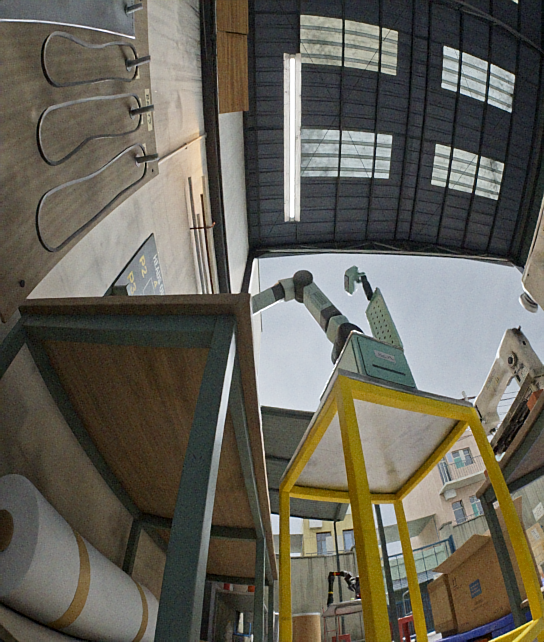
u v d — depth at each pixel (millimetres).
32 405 580
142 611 573
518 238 6181
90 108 516
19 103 288
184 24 1641
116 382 648
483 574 1034
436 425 635
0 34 191
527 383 816
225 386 431
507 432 937
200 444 342
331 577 2988
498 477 456
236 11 2124
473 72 4635
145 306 539
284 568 557
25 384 559
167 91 1539
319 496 733
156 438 759
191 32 1812
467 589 1136
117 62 593
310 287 1217
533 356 873
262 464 808
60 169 444
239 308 544
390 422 612
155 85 1358
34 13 248
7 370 489
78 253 846
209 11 1935
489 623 809
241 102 2617
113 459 849
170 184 1744
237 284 4620
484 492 921
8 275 319
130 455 821
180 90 1760
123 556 938
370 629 229
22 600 207
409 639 2104
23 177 336
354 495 365
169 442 765
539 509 4457
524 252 5939
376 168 5959
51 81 335
